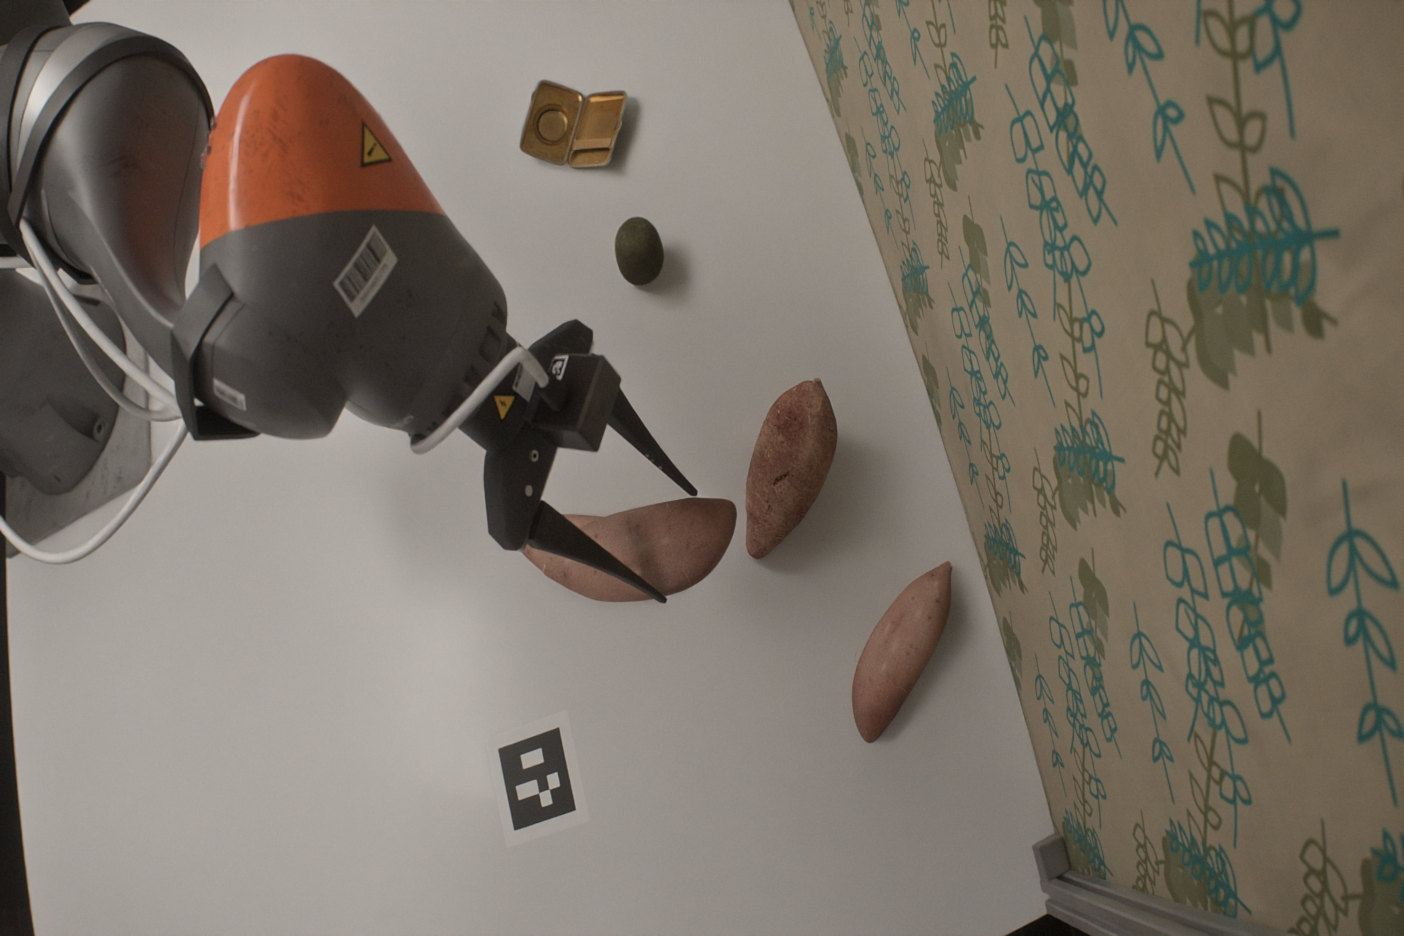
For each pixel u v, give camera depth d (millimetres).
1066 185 458
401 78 1056
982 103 543
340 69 1075
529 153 980
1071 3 391
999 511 738
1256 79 270
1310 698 322
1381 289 232
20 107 398
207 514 941
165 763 874
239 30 1126
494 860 818
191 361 385
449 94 1039
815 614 843
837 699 821
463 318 469
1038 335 557
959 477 841
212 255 392
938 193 684
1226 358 342
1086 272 462
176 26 1153
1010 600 764
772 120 977
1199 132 318
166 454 427
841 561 852
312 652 887
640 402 913
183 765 872
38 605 943
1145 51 340
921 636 775
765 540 828
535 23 1050
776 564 858
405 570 897
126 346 1004
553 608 871
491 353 490
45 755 893
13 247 444
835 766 807
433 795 838
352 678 876
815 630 839
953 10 542
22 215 423
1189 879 482
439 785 840
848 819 794
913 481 862
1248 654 372
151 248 422
